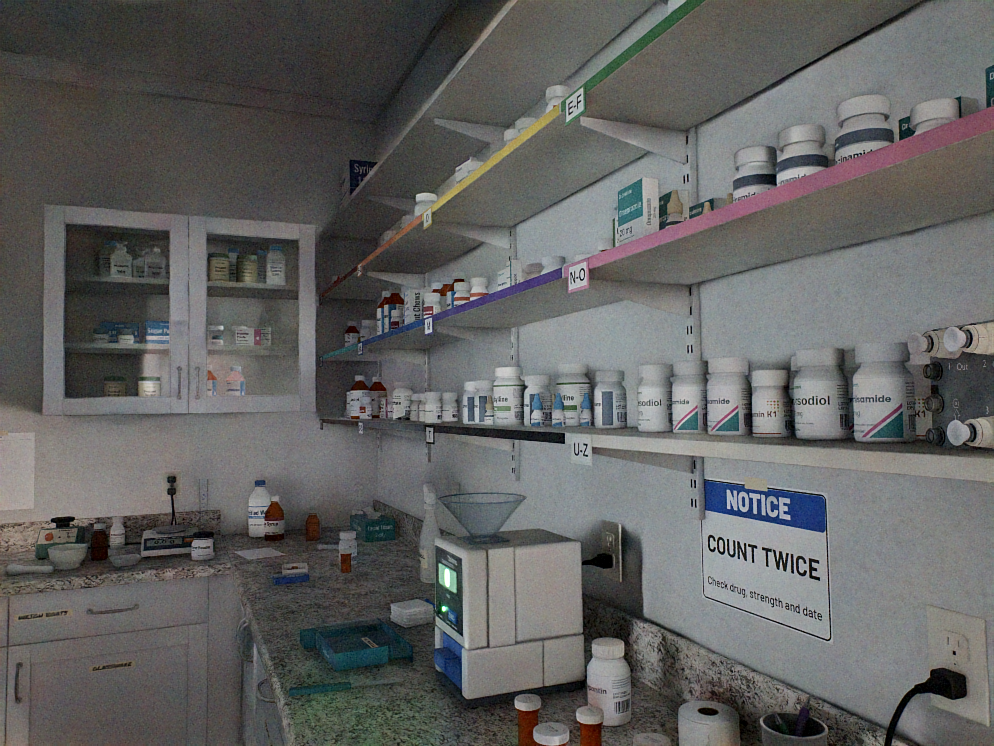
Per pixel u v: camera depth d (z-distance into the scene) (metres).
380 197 2.674
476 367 2.294
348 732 1.216
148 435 3.074
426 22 2.570
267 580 2.295
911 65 0.944
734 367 1.026
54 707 2.400
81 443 2.985
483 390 1.816
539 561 1.345
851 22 0.960
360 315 3.414
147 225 2.802
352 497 3.366
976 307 0.866
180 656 2.537
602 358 1.616
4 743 2.343
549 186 1.649
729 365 1.026
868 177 0.701
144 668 2.497
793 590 1.115
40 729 2.384
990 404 0.650
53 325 2.677
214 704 2.562
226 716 2.575
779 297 1.144
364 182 2.531
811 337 1.086
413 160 2.293
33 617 2.381
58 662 2.409
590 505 1.661
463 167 1.890
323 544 2.779
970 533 0.872
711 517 1.285
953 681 0.861
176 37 2.659
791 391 1.009
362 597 2.070
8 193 2.933
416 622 1.799
